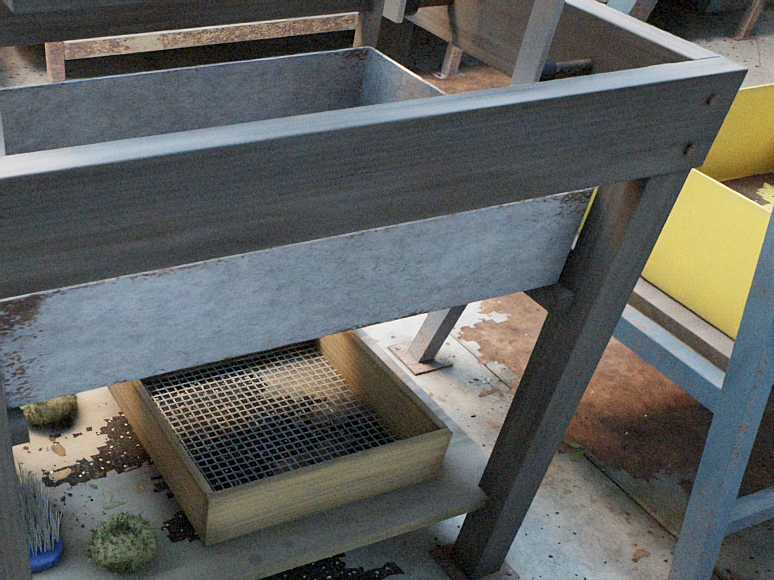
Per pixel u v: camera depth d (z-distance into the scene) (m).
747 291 0.979
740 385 0.954
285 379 1.200
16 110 0.906
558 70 0.779
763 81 2.515
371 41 1.025
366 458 0.995
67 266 0.568
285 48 2.537
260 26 2.109
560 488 1.290
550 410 0.937
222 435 1.110
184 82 0.958
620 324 1.080
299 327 0.759
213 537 0.982
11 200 0.521
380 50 1.026
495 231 0.774
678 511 1.266
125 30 0.917
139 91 0.945
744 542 1.229
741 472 1.014
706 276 1.020
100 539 0.941
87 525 1.006
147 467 1.077
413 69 2.460
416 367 1.474
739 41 2.755
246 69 0.977
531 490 1.046
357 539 1.010
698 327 1.031
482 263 0.796
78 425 1.127
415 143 0.612
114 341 0.688
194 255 0.602
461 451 1.123
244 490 0.947
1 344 0.647
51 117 0.926
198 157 0.551
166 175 0.551
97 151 0.538
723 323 1.017
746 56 2.659
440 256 0.768
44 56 2.411
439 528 1.222
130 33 0.921
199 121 0.998
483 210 0.750
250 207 0.593
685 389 1.022
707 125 0.719
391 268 0.754
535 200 0.767
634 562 1.193
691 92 0.685
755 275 0.904
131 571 0.955
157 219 0.570
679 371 1.022
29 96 0.902
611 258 0.802
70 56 1.979
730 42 2.745
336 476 0.996
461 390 1.444
